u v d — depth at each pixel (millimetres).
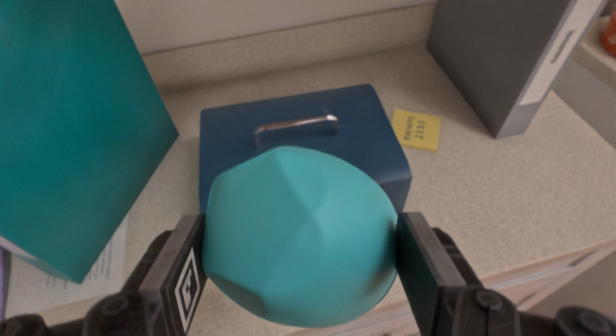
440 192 498
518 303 738
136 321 72
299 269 91
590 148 535
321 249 91
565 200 481
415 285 101
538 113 586
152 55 603
